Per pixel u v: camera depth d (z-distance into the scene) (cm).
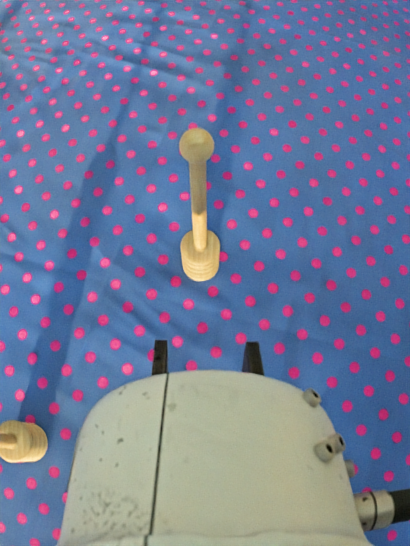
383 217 26.0
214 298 24.1
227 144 27.8
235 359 22.9
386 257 25.1
